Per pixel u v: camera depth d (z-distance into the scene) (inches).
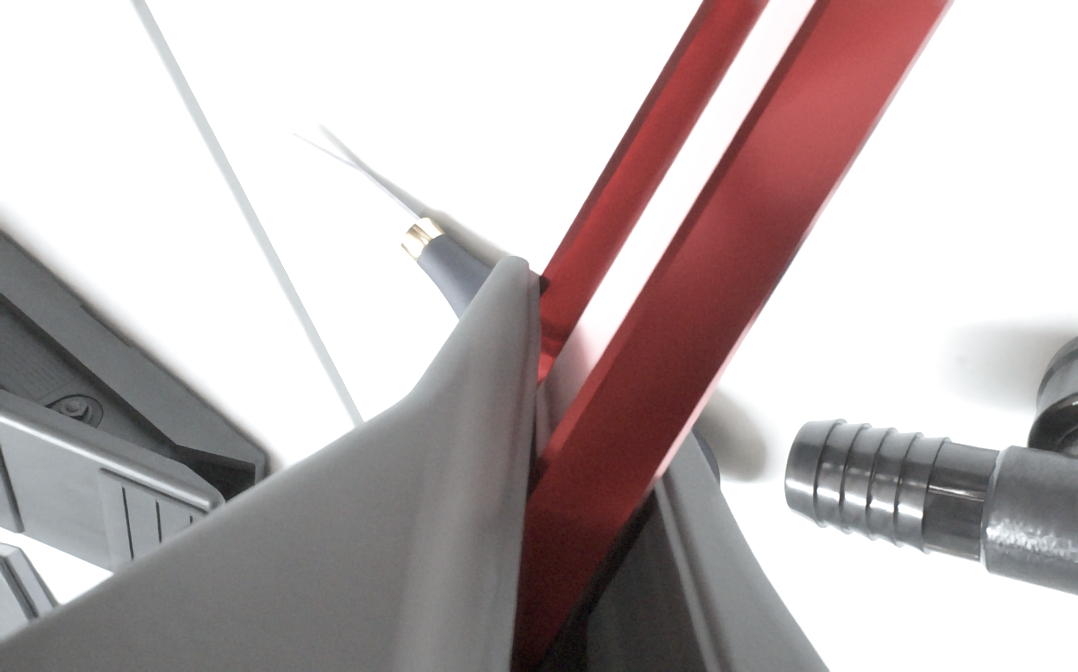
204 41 10.93
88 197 14.69
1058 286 6.58
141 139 12.87
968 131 6.41
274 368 13.91
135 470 14.63
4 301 16.46
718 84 2.42
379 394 12.55
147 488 14.71
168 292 14.71
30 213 16.30
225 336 14.32
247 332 13.84
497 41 8.40
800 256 7.68
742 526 9.69
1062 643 8.08
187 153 12.36
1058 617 7.97
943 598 8.60
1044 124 6.11
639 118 2.70
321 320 12.48
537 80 8.36
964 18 6.08
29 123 14.61
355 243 11.17
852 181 7.09
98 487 15.26
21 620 30.22
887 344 7.61
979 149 6.43
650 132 2.69
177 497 14.69
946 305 7.14
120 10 11.62
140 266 14.83
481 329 2.18
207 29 10.78
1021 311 6.83
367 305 11.67
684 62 2.67
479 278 9.46
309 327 12.99
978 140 6.41
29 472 15.64
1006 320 6.93
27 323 16.33
